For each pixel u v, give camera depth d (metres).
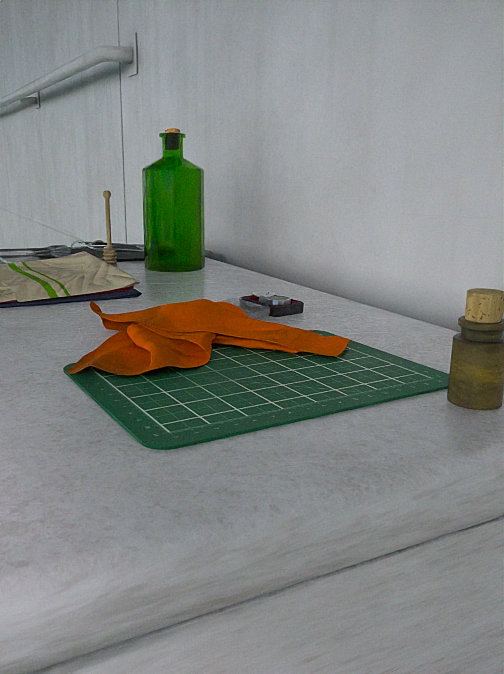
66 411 0.402
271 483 0.314
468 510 0.339
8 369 0.483
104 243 1.165
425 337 0.591
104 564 0.254
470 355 0.407
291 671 0.322
